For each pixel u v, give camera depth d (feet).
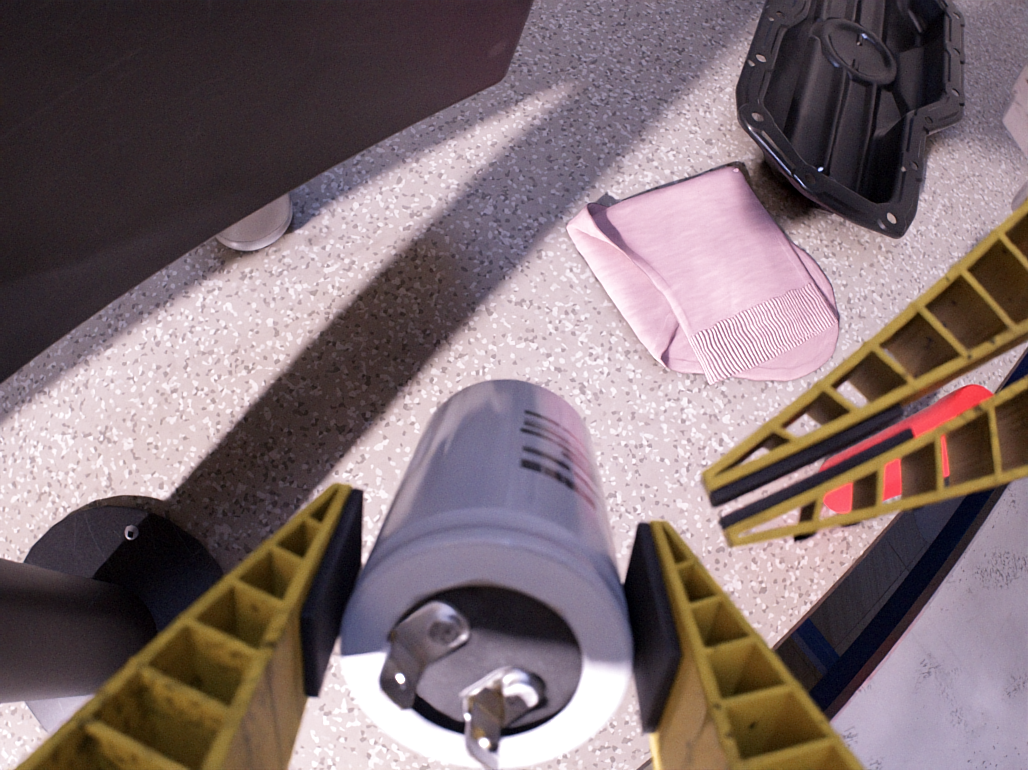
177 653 0.240
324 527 0.330
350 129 0.712
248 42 0.483
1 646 0.492
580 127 1.308
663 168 1.301
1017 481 1.168
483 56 0.745
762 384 1.183
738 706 0.243
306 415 1.068
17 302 0.548
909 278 1.306
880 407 0.323
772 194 1.319
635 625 0.348
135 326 1.076
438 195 1.220
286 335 1.105
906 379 0.321
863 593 4.269
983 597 1.084
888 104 1.464
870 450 0.328
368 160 1.227
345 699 0.943
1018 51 1.675
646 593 0.336
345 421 1.073
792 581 1.079
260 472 1.031
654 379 1.159
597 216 1.212
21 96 0.363
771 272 1.241
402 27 0.598
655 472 1.109
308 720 0.926
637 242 1.211
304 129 0.653
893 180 1.243
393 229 1.188
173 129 0.515
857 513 0.318
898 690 1.014
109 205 0.539
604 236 1.173
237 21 0.453
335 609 0.323
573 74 1.351
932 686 1.022
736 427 1.151
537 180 1.255
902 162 1.248
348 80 0.625
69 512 0.967
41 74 0.361
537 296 1.180
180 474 1.013
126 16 0.373
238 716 0.206
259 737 0.226
